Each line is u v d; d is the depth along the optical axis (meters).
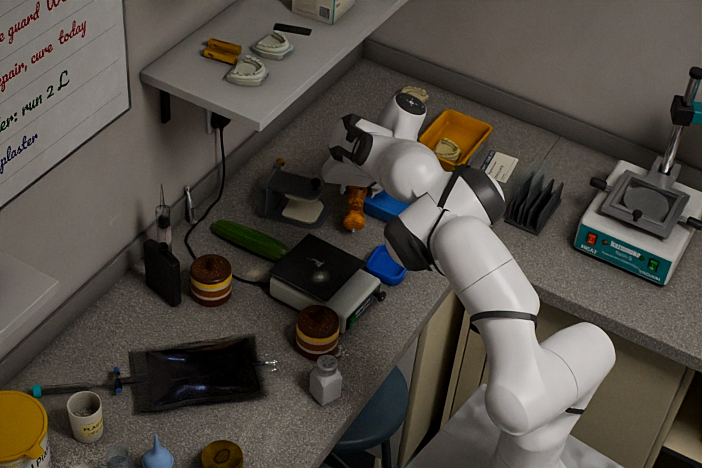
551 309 2.502
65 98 1.919
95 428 2.004
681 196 2.478
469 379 2.785
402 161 1.906
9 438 1.868
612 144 2.769
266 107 2.058
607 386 2.550
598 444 2.678
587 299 2.408
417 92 2.898
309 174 2.643
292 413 2.118
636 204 2.461
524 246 2.517
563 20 2.652
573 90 2.753
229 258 2.414
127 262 2.342
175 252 2.414
